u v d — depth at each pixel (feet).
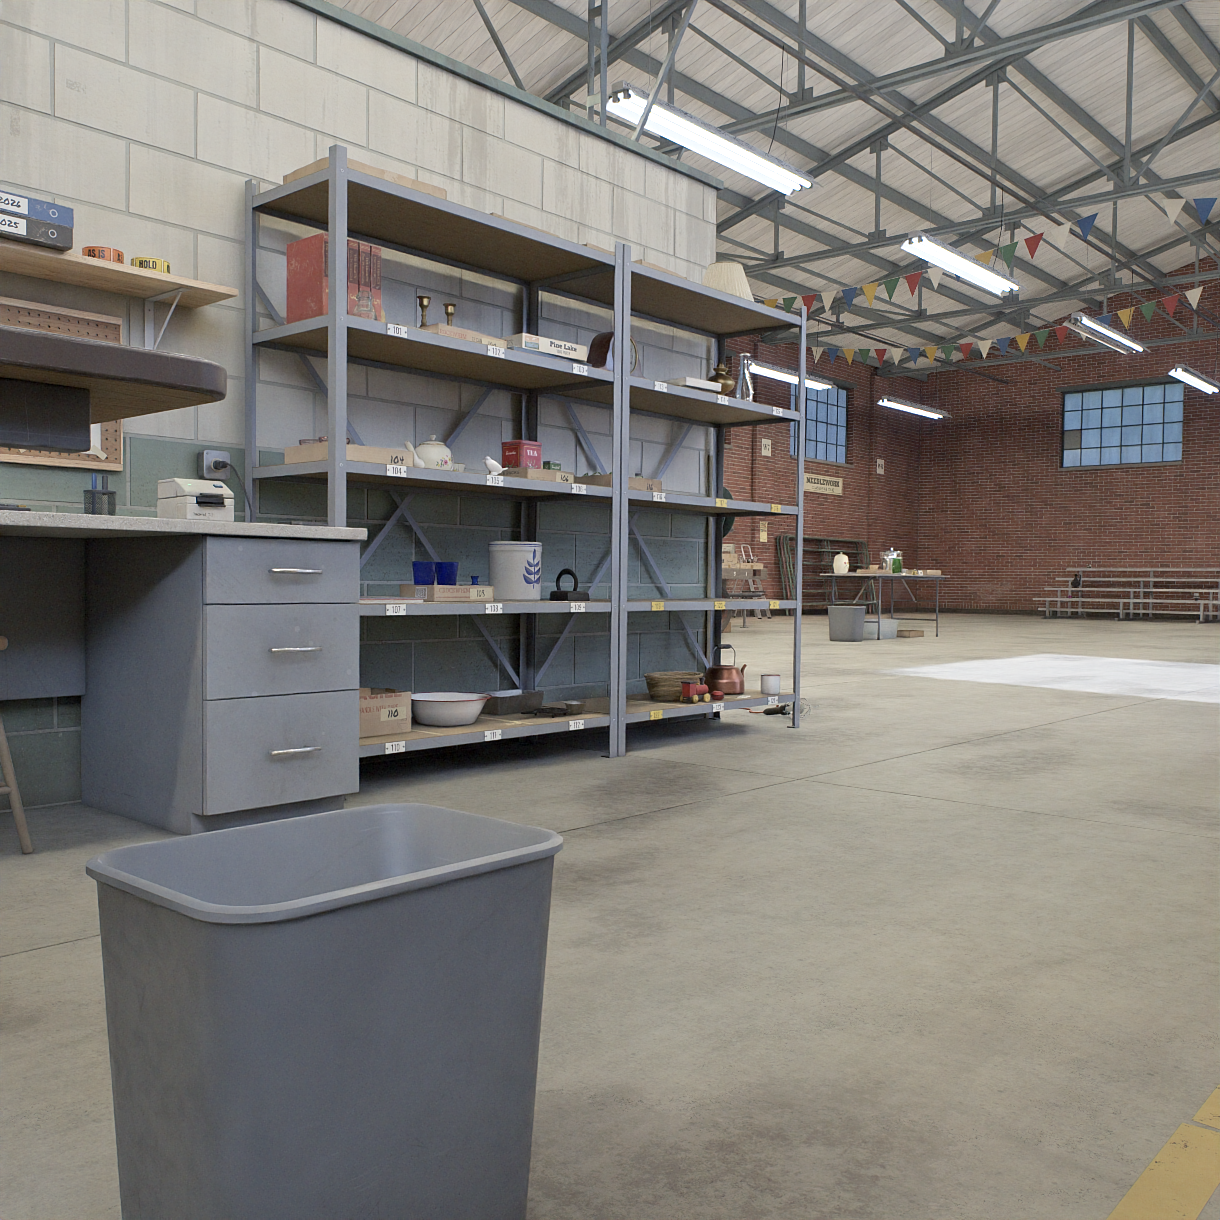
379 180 10.694
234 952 2.781
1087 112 52.393
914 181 55.691
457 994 3.260
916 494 86.287
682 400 14.977
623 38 40.036
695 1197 3.835
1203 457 73.575
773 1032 5.252
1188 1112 4.497
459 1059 3.286
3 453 9.750
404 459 11.439
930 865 8.416
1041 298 59.236
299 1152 2.900
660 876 8.014
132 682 9.633
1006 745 14.803
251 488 11.346
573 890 7.625
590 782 11.730
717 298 14.653
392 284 12.816
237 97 11.345
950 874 8.160
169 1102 2.990
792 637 43.907
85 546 10.160
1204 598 73.707
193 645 8.963
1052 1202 3.829
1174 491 74.762
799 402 16.285
